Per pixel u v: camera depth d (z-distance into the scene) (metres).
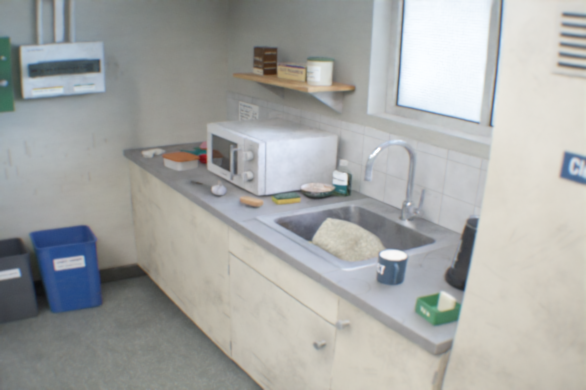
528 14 0.997
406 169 2.204
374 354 1.592
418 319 1.447
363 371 1.652
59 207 3.065
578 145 0.974
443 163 2.037
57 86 2.752
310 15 2.529
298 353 1.962
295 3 2.604
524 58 1.031
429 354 1.396
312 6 2.502
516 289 1.152
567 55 0.946
